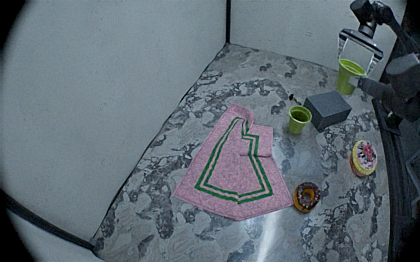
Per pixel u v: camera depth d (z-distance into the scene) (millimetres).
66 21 278
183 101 916
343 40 497
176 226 547
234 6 1115
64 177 376
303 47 1136
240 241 517
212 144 741
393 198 520
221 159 694
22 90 234
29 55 227
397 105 260
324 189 616
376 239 454
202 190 627
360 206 553
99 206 521
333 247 471
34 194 281
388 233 455
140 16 493
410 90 210
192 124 822
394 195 520
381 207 533
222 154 700
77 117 394
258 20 1124
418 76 190
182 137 777
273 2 1006
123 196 604
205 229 543
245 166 686
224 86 989
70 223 395
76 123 395
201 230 541
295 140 764
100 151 499
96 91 430
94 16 345
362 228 495
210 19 956
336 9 874
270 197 606
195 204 594
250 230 539
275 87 989
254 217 567
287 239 511
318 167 677
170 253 488
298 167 682
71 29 298
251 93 954
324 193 605
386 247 420
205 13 888
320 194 573
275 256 478
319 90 985
